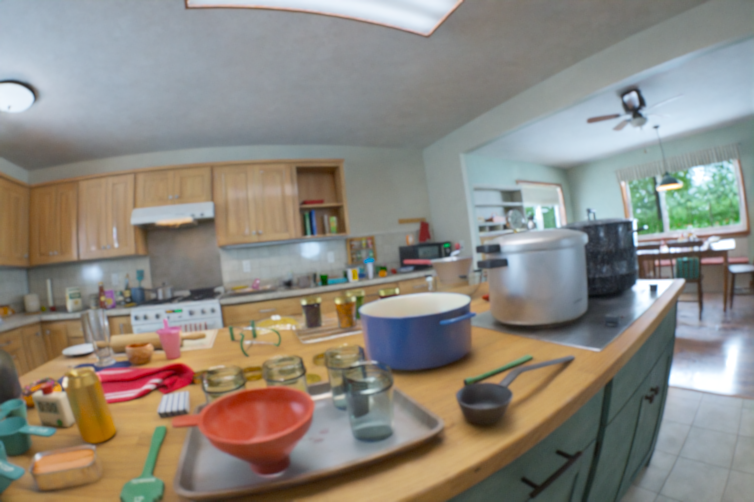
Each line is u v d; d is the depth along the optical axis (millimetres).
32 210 1695
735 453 484
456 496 295
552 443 380
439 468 277
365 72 1896
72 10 657
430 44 1606
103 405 306
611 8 1036
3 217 1289
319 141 3129
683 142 2958
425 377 543
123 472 233
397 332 568
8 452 158
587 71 1631
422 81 2075
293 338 932
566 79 1815
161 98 1673
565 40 1442
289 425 336
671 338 756
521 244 692
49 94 1086
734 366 1026
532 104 2172
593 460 489
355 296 1042
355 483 267
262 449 240
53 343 1553
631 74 1327
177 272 2567
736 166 2223
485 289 1451
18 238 1499
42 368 512
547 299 669
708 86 1476
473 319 906
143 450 292
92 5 701
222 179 2516
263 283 2903
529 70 1873
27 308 1630
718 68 1164
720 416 751
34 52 726
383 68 1864
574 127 3027
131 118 1783
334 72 1852
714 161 2492
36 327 1446
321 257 3176
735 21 530
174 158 2603
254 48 1442
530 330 696
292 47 1507
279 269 2990
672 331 748
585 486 492
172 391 506
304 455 323
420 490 246
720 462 510
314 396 497
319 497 245
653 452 773
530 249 678
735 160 2210
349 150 3387
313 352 772
